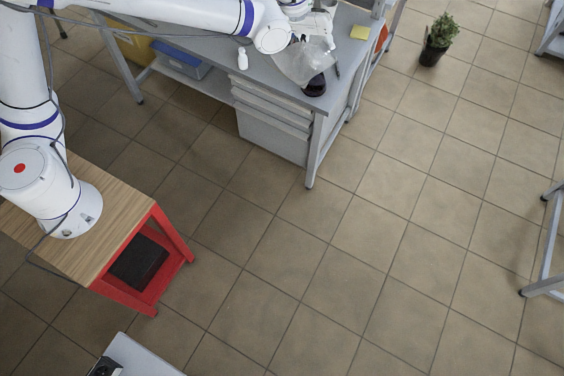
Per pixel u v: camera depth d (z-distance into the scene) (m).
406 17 2.795
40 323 1.728
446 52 2.634
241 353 1.697
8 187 0.953
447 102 2.421
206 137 2.238
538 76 2.552
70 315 1.748
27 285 1.806
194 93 2.394
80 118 2.276
